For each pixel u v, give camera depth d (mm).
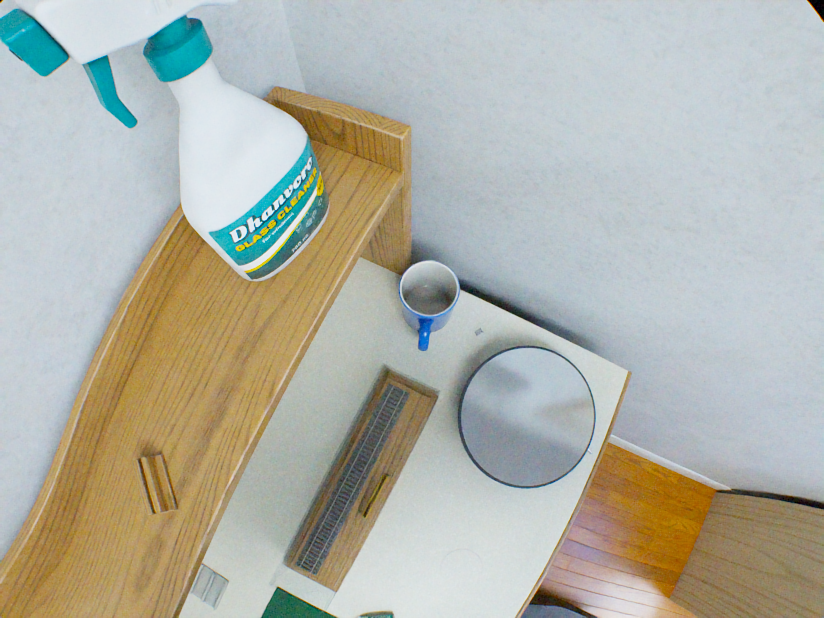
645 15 183
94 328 288
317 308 343
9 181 165
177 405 320
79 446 274
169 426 314
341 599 516
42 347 232
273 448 578
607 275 498
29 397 230
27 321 211
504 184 440
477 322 630
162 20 125
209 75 171
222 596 509
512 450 537
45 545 254
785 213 241
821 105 167
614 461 1377
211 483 303
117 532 284
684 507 1311
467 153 420
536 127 339
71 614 259
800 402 461
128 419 315
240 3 258
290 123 251
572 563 1275
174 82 161
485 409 552
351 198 371
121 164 247
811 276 273
